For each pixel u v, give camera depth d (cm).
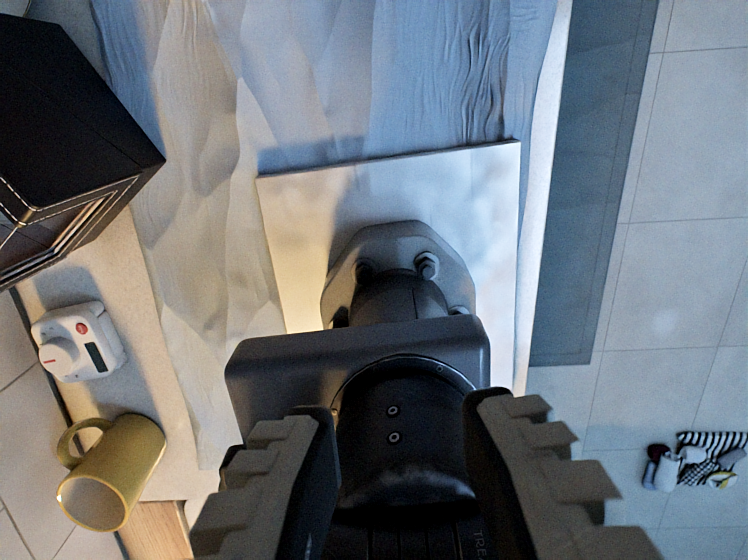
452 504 18.6
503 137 38.0
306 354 25.1
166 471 55.6
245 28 35.1
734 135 122.8
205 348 47.6
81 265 44.0
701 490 179.5
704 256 137.8
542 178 39.7
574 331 148.9
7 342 43.5
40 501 46.9
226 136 38.5
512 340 44.9
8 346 43.6
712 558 196.7
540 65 35.7
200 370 48.7
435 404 21.9
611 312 146.4
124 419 50.3
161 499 57.7
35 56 30.6
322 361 24.7
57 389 50.9
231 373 25.1
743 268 139.2
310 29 35.0
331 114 37.6
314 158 39.2
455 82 36.4
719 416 163.7
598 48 114.0
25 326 46.7
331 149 38.8
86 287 45.0
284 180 38.6
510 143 37.0
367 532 17.7
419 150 38.7
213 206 41.1
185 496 57.4
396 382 23.3
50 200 25.7
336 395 25.3
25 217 24.8
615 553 5.6
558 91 36.7
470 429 9.4
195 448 53.9
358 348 24.9
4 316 43.2
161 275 44.0
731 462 164.8
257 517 7.1
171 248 42.8
